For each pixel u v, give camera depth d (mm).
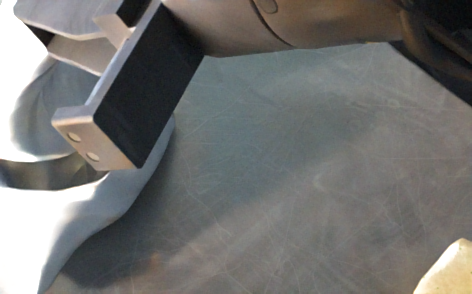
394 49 611
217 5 341
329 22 323
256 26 340
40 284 494
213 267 533
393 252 545
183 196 551
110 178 499
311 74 596
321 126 580
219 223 545
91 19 376
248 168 563
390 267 541
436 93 597
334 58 603
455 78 673
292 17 328
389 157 573
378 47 610
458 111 592
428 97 595
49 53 429
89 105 336
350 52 606
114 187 502
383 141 578
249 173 561
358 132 580
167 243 537
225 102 582
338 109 586
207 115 577
